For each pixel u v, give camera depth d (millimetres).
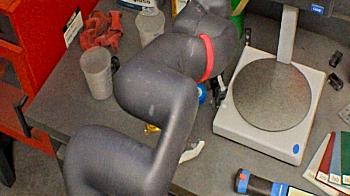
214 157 1398
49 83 1587
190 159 1400
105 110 1514
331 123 1435
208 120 1469
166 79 778
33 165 2532
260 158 1387
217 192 1338
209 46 918
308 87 1432
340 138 1395
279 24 1664
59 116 1513
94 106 1525
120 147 761
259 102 1414
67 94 1558
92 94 1551
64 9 1666
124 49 1647
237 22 1576
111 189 762
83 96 1549
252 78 1464
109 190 767
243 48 1616
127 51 1641
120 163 749
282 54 1469
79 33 1650
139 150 758
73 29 1750
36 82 1622
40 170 2513
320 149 1387
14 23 1450
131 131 1465
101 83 1573
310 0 1270
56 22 1641
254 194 1307
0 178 2441
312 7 1272
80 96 1550
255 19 1684
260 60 1500
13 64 1568
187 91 775
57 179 2478
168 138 748
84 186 786
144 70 791
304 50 1594
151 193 735
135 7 1711
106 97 1541
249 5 1684
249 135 1371
